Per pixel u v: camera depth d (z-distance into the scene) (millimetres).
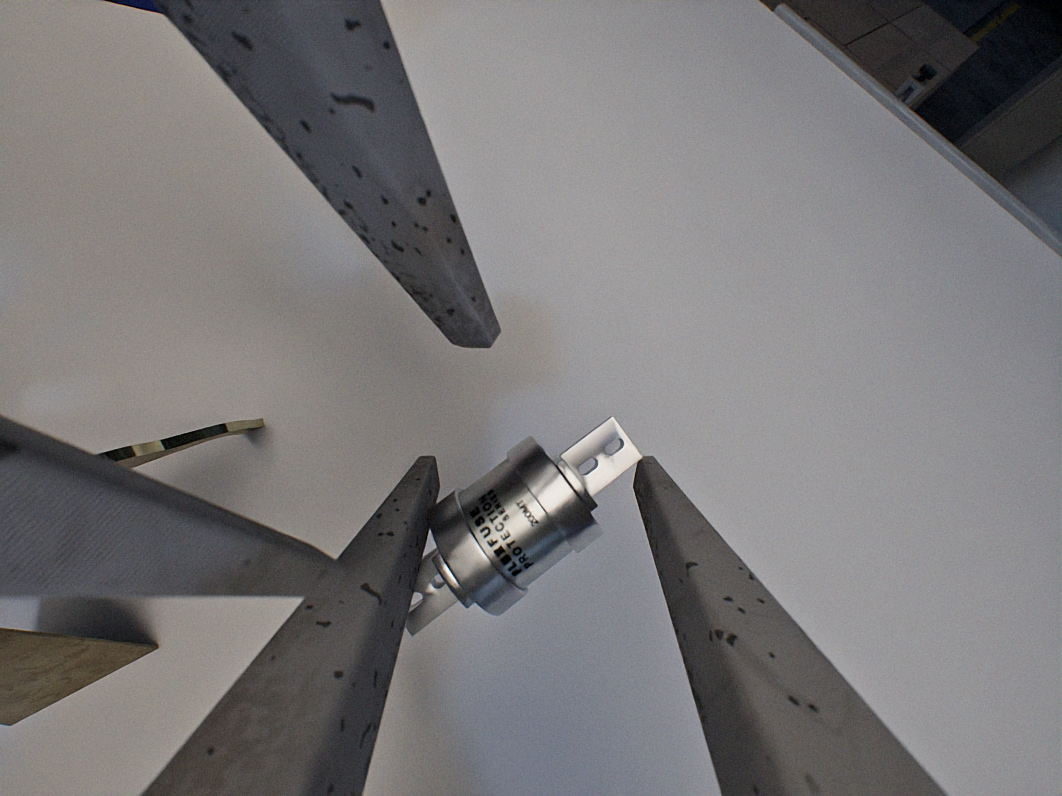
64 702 121
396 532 72
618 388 210
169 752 122
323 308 186
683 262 257
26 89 190
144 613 133
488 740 143
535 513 79
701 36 375
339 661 52
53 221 171
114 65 207
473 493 85
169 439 126
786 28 429
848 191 338
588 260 238
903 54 1398
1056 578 236
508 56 291
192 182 194
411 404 180
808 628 187
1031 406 291
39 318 156
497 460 180
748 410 226
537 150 262
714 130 322
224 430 139
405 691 142
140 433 151
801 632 57
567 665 157
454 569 75
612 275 238
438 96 258
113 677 125
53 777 115
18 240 165
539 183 251
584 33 328
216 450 155
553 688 153
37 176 176
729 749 53
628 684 160
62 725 119
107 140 191
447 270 59
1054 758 194
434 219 55
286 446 161
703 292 252
